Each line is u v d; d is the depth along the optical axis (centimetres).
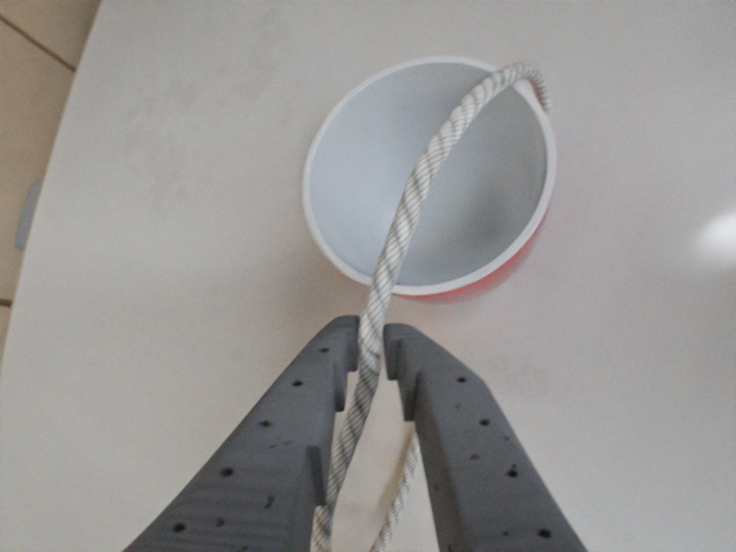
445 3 20.4
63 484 21.1
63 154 26.7
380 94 14.7
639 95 16.7
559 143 17.3
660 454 13.9
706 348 14.2
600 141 16.8
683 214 15.3
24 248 26.2
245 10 24.4
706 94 15.9
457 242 16.9
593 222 16.2
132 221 23.3
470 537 5.6
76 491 20.7
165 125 24.2
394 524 15.0
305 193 14.0
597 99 17.2
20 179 32.6
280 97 22.1
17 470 22.3
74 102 27.7
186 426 19.5
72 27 35.7
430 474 7.7
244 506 5.9
